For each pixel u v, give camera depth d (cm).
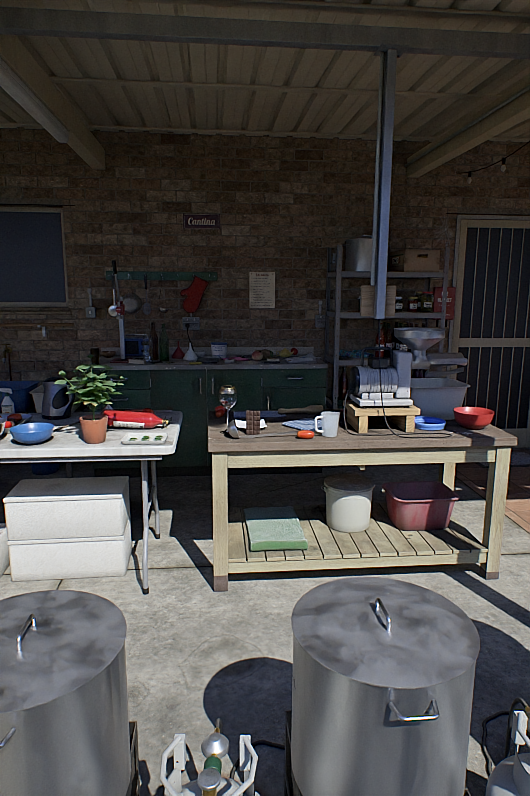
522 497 398.9
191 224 453.4
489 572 284.1
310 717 122.7
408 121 400.4
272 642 233.4
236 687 206.9
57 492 280.4
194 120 413.3
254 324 474.1
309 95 354.3
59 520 276.6
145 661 221.0
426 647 120.7
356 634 124.9
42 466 436.8
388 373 276.2
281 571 292.1
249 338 476.0
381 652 118.9
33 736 106.0
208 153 444.8
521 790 127.0
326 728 118.9
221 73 317.3
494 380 505.5
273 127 419.4
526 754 140.2
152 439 260.9
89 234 447.9
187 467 437.9
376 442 262.8
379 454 267.3
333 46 230.0
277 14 239.0
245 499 391.6
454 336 492.9
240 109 375.0
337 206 462.2
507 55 237.7
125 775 128.1
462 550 280.5
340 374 489.5
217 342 459.0
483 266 484.5
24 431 260.3
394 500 302.3
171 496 396.4
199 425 425.3
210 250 459.2
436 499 296.8
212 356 447.1
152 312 464.2
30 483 293.1
